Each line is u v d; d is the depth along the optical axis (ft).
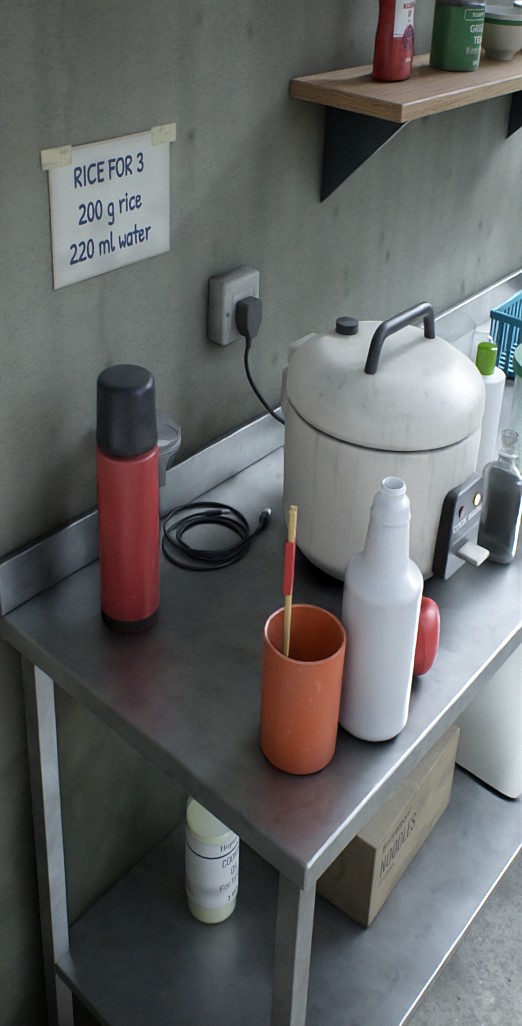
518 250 7.104
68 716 4.556
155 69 3.867
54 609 4.026
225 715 3.579
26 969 4.845
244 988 4.689
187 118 4.082
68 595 4.106
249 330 4.507
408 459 3.848
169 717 3.555
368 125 4.668
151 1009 4.579
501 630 4.067
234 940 4.894
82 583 4.179
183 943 4.866
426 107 4.321
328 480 3.977
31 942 4.816
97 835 5.003
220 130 4.260
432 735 3.613
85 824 4.896
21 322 3.691
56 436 3.998
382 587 3.259
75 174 3.686
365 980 4.755
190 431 4.681
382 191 5.433
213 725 3.534
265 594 4.183
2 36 3.289
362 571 3.309
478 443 4.095
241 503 4.765
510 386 6.024
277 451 5.205
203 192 4.285
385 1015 4.615
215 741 3.470
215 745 3.455
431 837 5.481
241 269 4.582
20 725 4.313
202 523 4.604
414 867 5.310
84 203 3.760
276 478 4.976
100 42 3.617
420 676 3.808
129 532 3.735
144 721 3.532
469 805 5.684
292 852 3.099
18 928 4.703
